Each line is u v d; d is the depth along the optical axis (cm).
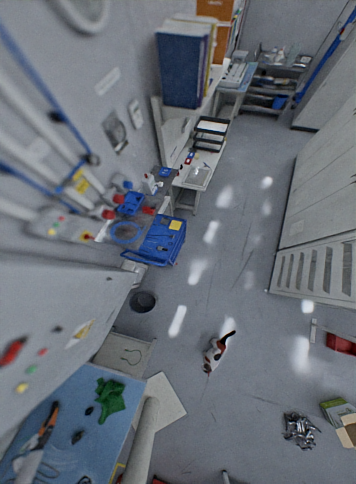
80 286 63.3
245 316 188.2
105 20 49.8
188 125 144.9
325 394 162.2
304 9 213.0
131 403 99.7
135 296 181.6
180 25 68.7
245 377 167.2
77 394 101.2
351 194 129.3
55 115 48.1
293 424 151.3
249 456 146.1
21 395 55.0
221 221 234.1
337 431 134.8
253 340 179.4
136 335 181.1
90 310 79.4
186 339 179.7
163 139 114.5
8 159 43.9
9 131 41.9
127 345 159.2
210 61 82.2
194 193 220.8
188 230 228.8
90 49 52.9
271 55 245.2
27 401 59.4
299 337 180.5
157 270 207.9
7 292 36.7
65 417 97.3
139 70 77.0
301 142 293.7
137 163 107.4
